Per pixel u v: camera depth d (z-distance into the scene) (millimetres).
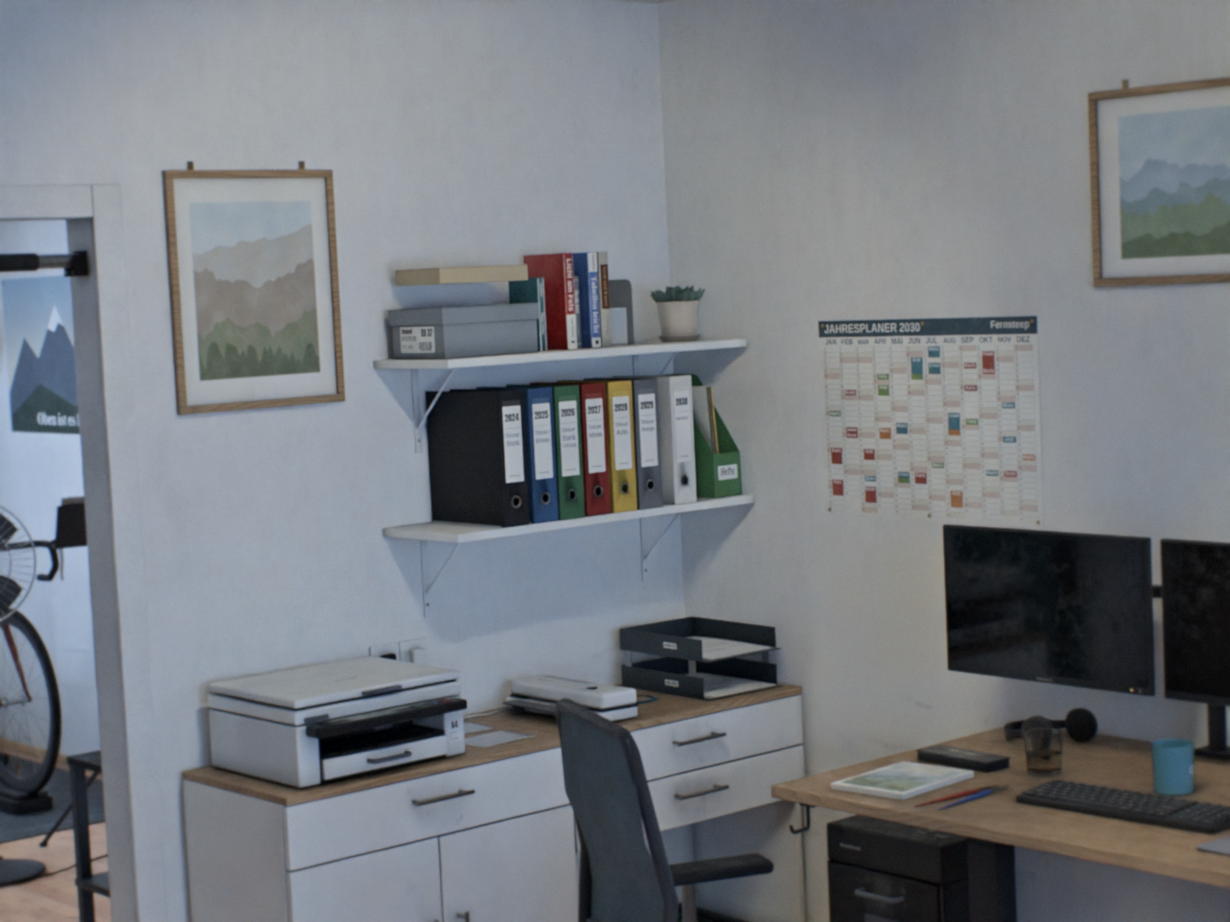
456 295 5547
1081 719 4897
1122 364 4935
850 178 5489
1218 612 4452
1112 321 4945
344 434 5344
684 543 6053
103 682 5034
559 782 5222
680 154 5933
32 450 8857
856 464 5552
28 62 4790
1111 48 4885
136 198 4967
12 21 4764
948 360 5302
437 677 5026
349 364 5347
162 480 5029
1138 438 4920
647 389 5564
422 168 5469
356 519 5373
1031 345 5115
